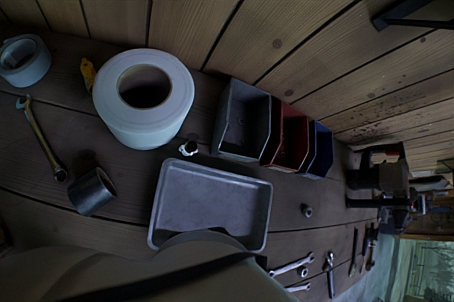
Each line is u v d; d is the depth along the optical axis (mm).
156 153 292
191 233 94
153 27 246
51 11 153
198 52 315
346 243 565
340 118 489
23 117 162
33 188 163
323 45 249
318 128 480
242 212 353
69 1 149
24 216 143
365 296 2398
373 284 2678
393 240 3872
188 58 334
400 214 375
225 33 262
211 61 341
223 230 110
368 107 394
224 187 344
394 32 167
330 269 465
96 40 256
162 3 197
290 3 186
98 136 242
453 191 1593
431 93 247
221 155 330
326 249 488
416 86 253
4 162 134
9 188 135
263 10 207
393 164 460
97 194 185
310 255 433
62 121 207
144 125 193
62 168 191
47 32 185
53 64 198
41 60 164
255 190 380
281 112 369
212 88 378
